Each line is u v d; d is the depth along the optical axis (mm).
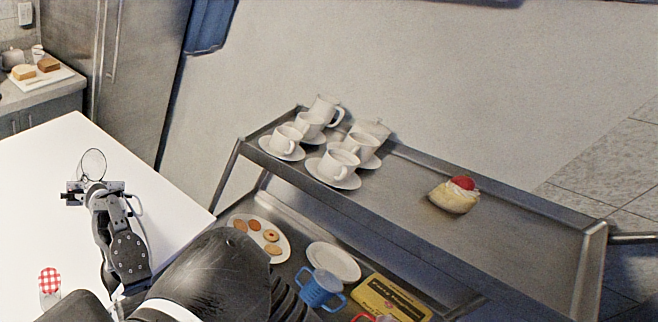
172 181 1865
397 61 862
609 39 596
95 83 1276
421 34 809
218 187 1037
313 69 1048
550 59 656
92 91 1321
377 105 927
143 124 1571
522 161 724
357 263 1040
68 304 127
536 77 677
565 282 566
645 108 583
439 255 600
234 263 158
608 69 604
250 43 1214
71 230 764
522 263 600
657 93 571
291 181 817
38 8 1587
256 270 156
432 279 925
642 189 607
